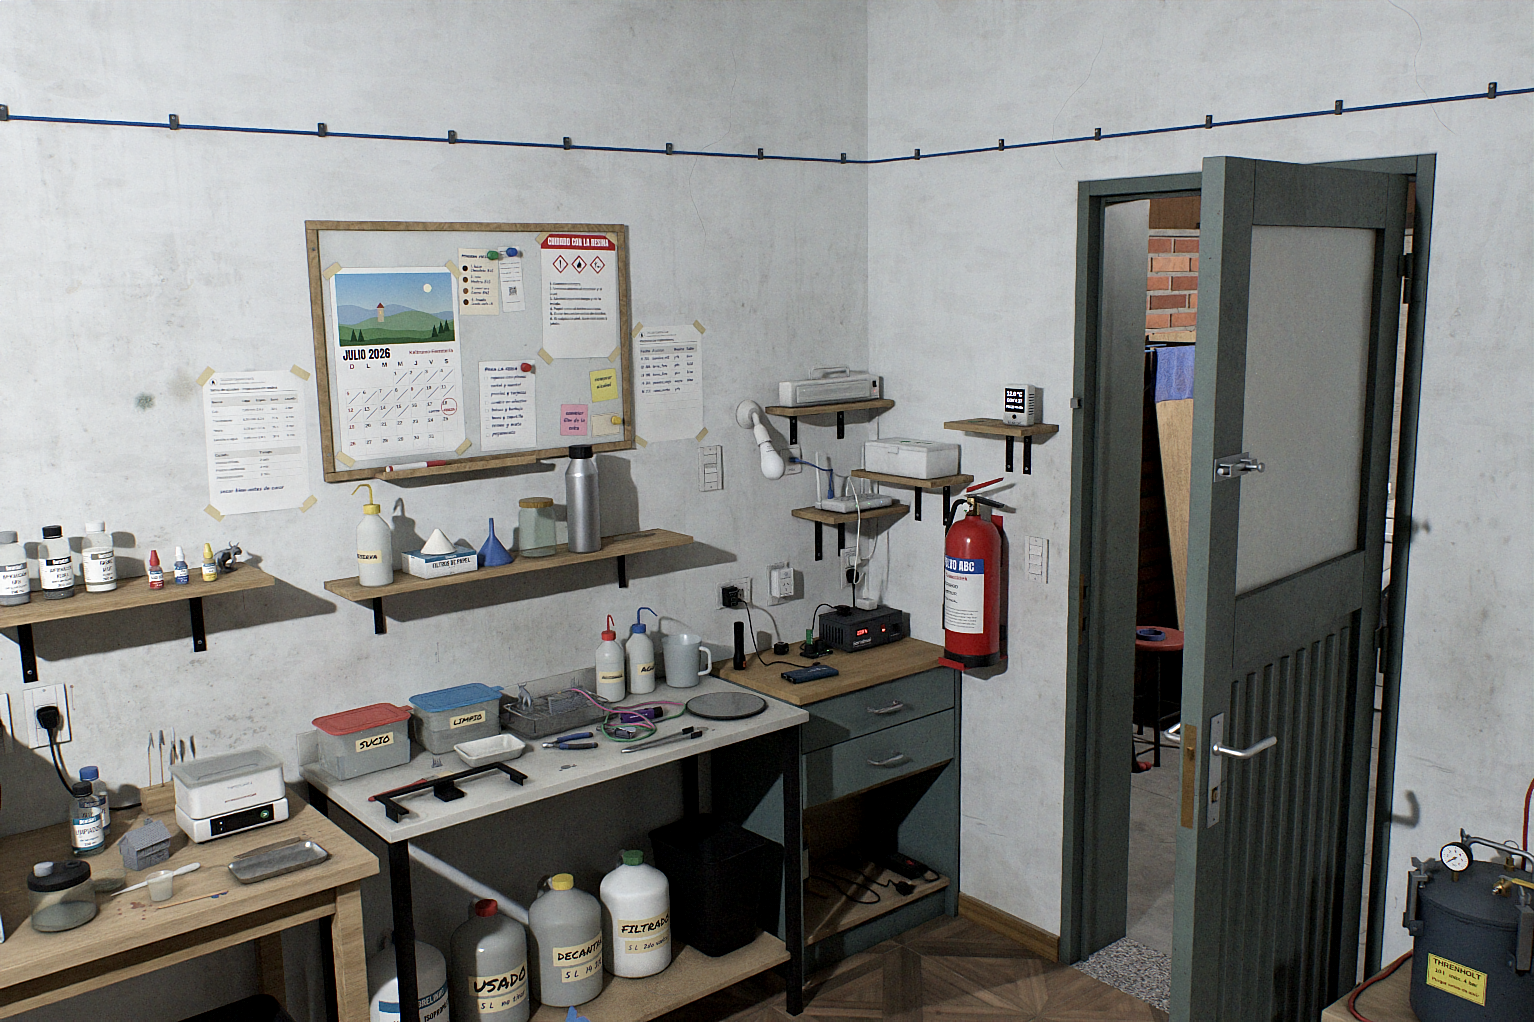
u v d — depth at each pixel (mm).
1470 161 2567
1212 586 2236
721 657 3709
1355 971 2936
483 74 3050
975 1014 3378
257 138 2754
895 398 3855
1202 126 2986
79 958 2160
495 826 3317
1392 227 2618
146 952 2266
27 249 2516
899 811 4009
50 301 2551
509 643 3278
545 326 3217
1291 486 2459
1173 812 4608
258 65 2738
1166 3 3028
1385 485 2743
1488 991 2357
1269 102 2867
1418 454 2712
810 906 3717
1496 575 2623
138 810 2716
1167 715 5072
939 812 3876
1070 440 3388
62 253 2554
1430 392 2679
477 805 2711
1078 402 3354
